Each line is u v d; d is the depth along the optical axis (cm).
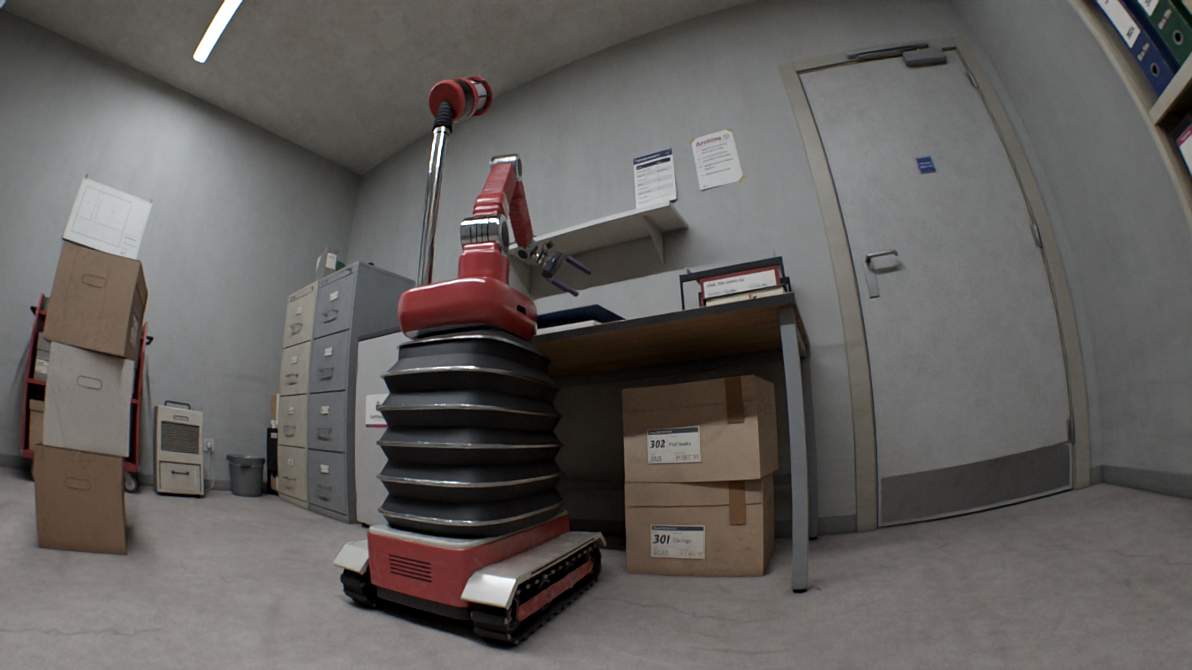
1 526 42.2
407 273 300.6
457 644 76.5
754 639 73.9
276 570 102.8
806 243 177.6
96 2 105.1
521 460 108.3
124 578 57.9
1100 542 53.4
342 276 230.8
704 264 198.7
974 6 128.4
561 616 96.2
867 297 161.3
